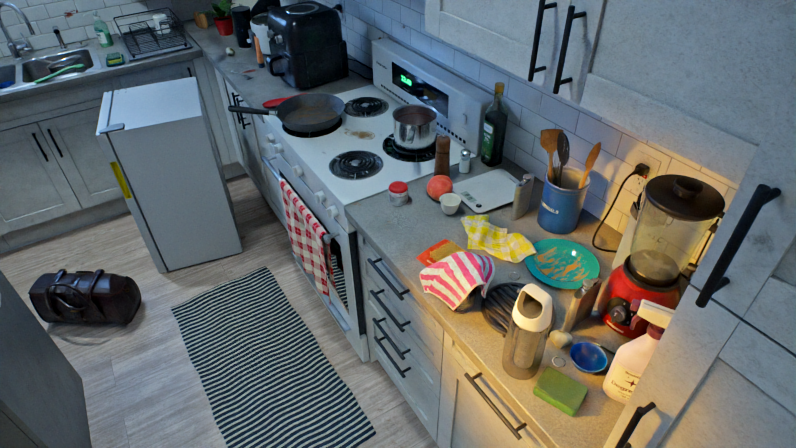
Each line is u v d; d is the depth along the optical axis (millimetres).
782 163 481
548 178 1406
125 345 2320
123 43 2847
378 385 2120
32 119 2518
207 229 2601
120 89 2660
